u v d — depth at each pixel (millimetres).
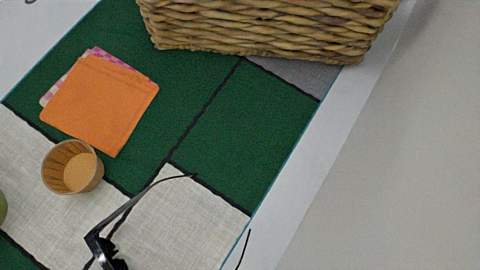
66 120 413
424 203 142
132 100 432
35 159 405
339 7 354
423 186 152
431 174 151
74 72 440
